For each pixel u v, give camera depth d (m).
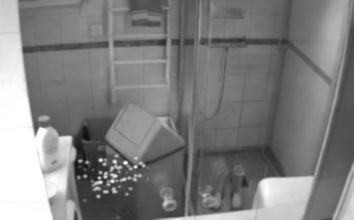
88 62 0.714
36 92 0.725
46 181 0.831
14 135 0.936
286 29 0.742
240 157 0.880
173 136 0.823
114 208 0.898
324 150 1.123
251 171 0.906
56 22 0.666
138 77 0.745
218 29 0.722
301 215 1.254
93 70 0.724
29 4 0.640
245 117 0.828
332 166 1.164
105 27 0.687
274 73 0.787
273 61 0.773
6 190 1.016
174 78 0.758
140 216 0.923
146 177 0.866
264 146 0.876
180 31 0.713
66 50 0.695
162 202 0.910
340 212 1.054
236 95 0.798
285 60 0.776
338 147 1.128
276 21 0.731
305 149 0.902
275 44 0.755
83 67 0.717
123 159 0.832
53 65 0.705
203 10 0.700
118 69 0.731
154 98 0.773
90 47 0.701
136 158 0.836
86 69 0.720
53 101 0.741
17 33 0.812
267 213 1.216
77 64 0.712
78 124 0.774
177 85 0.767
